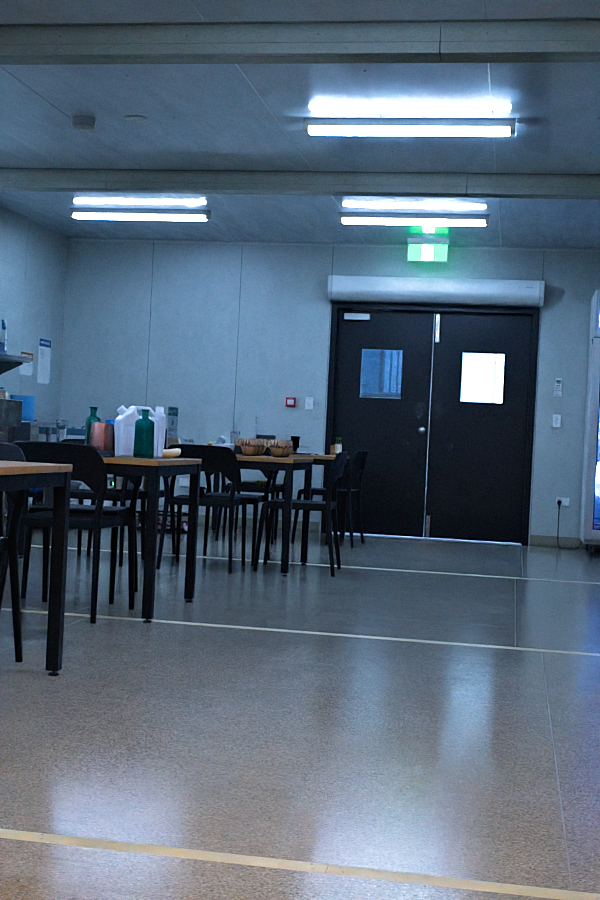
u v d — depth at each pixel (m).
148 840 2.604
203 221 10.665
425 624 5.939
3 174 8.850
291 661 4.777
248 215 10.263
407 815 2.868
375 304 11.383
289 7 5.264
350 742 3.537
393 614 6.232
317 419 11.485
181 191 8.691
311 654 4.955
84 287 11.882
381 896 2.348
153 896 2.291
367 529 11.473
